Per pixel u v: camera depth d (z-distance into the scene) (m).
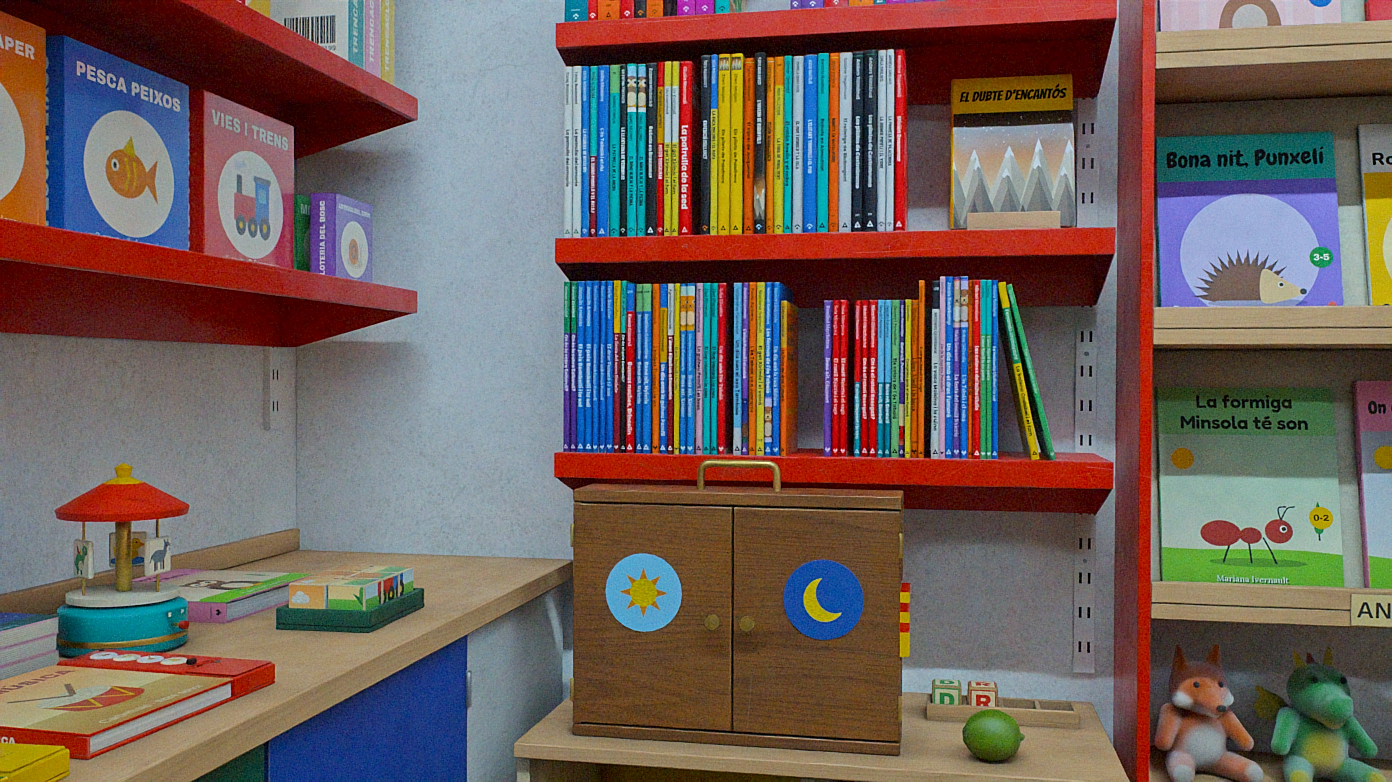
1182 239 1.648
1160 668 1.735
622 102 1.669
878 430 1.602
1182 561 1.642
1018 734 1.450
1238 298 1.618
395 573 1.429
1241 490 1.646
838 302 1.610
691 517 1.527
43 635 1.156
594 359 1.678
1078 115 1.740
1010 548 1.775
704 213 1.641
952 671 1.793
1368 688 1.681
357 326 1.898
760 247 1.623
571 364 1.690
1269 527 1.630
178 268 1.288
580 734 1.559
